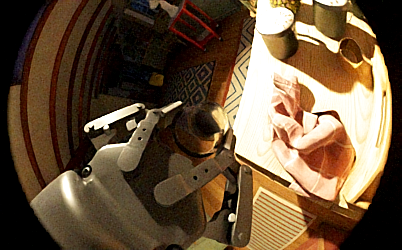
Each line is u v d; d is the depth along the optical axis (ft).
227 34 4.378
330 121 0.283
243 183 0.198
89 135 0.169
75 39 2.748
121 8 5.199
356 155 0.176
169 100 8.722
